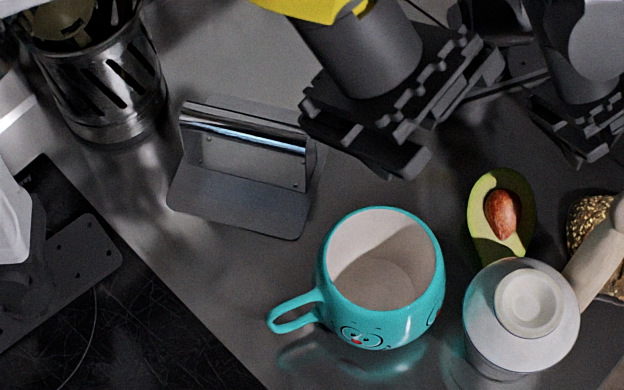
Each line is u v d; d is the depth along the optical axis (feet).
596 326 2.526
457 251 2.665
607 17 1.706
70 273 2.618
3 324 2.542
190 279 2.652
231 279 2.647
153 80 2.752
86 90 2.550
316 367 2.506
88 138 2.838
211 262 2.676
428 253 2.407
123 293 2.618
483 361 2.303
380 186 2.782
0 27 2.200
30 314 2.526
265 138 2.575
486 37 2.546
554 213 2.714
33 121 2.956
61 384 2.483
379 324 2.233
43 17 2.005
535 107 2.254
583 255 2.226
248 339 2.554
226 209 2.752
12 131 2.940
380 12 1.392
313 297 2.299
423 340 2.533
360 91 1.489
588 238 2.193
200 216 2.743
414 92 1.451
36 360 2.520
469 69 1.493
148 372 2.496
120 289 2.625
